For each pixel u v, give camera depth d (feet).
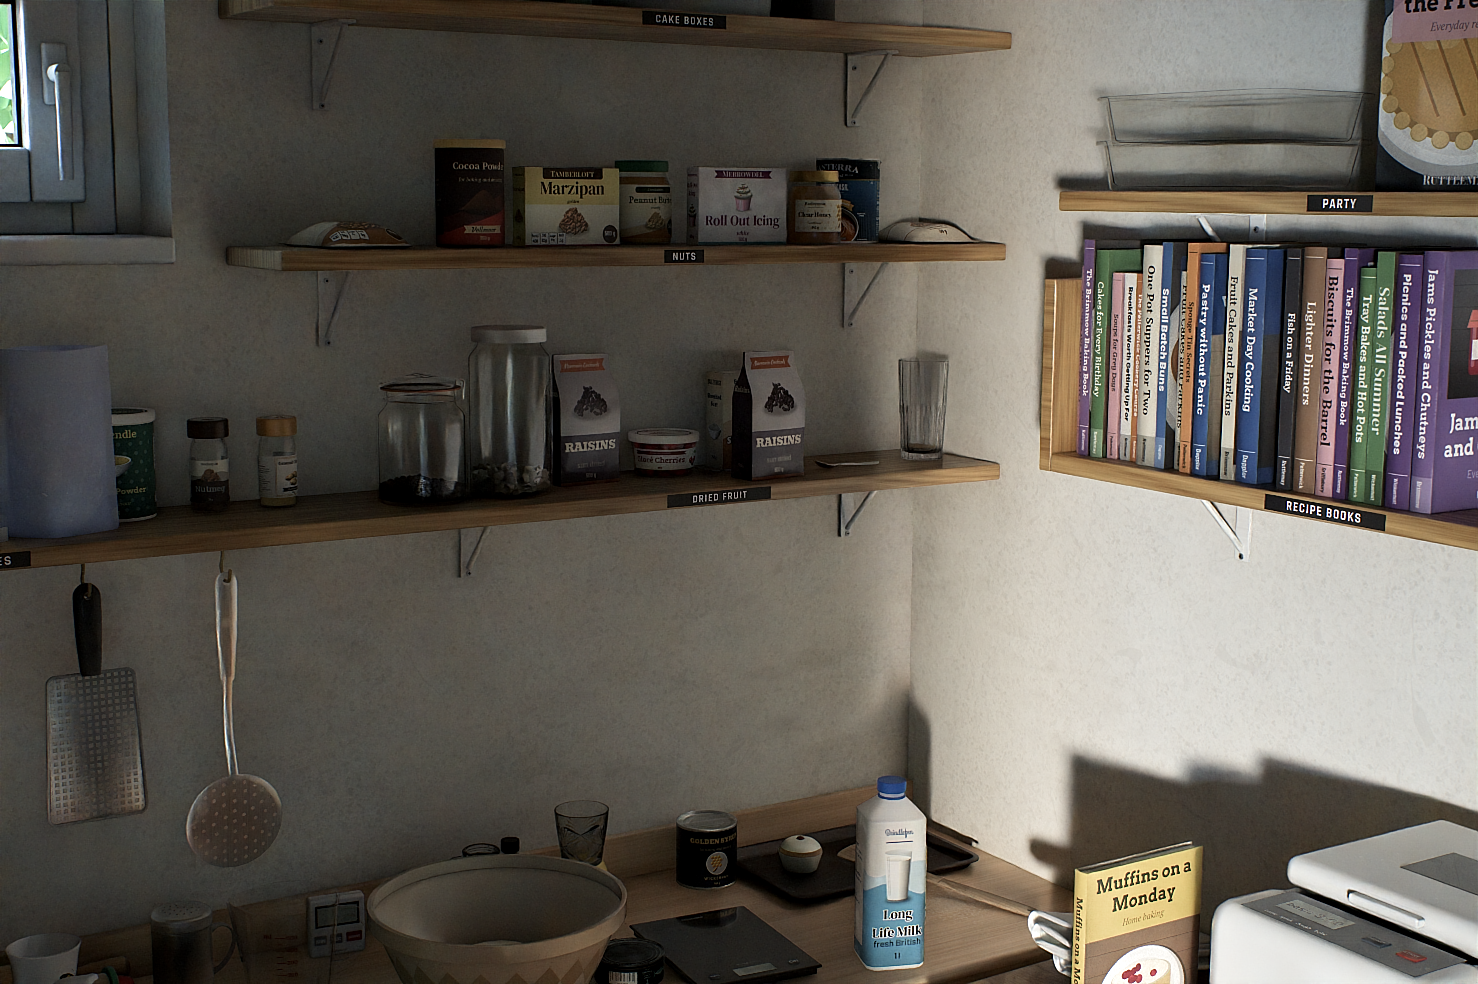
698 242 7.917
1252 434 6.537
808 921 8.119
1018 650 8.692
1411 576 6.819
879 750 9.371
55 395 6.628
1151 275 6.884
